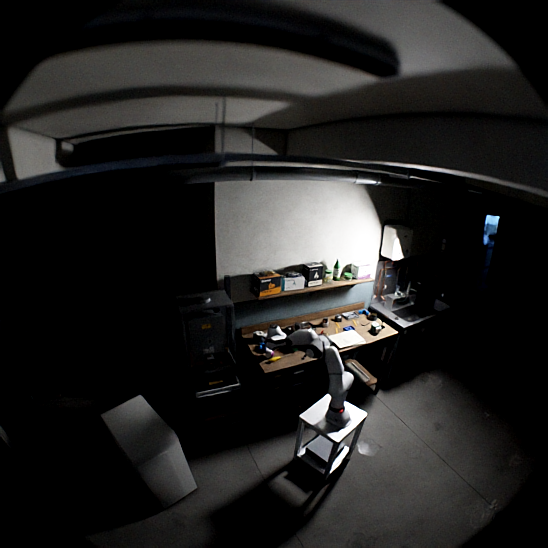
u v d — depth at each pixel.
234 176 1.907
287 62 0.661
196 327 2.079
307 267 2.649
